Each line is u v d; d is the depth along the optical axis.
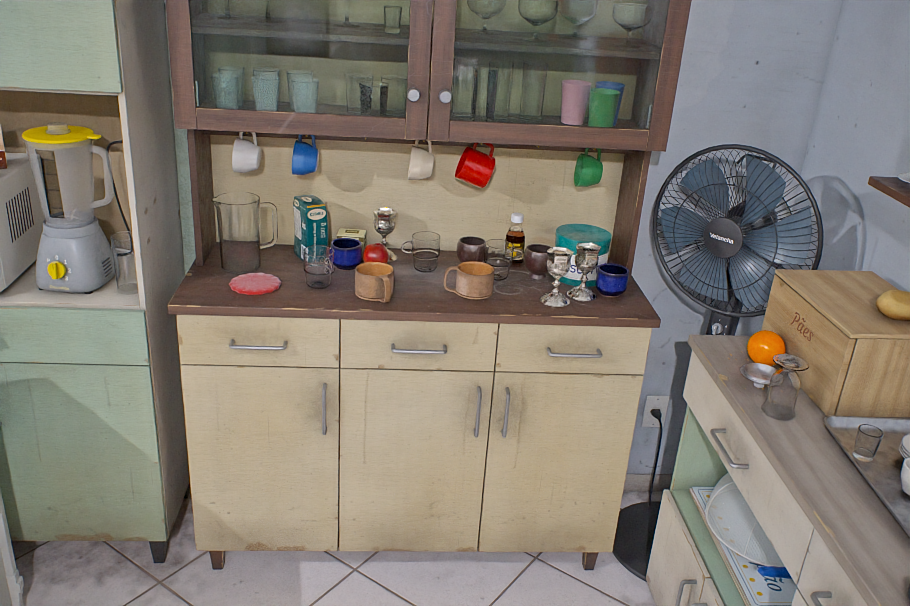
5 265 2.011
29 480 2.181
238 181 2.281
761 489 1.615
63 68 1.761
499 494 2.269
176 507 2.383
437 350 2.035
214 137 2.227
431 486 2.243
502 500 2.278
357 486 2.227
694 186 2.157
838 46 2.222
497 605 2.318
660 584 2.173
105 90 1.785
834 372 1.663
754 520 2.038
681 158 2.360
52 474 2.178
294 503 2.237
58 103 2.172
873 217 2.038
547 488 2.271
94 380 2.072
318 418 2.131
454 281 2.204
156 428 2.150
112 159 2.242
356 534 2.294
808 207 1.981
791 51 2.255
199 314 1.980
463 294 2.110
